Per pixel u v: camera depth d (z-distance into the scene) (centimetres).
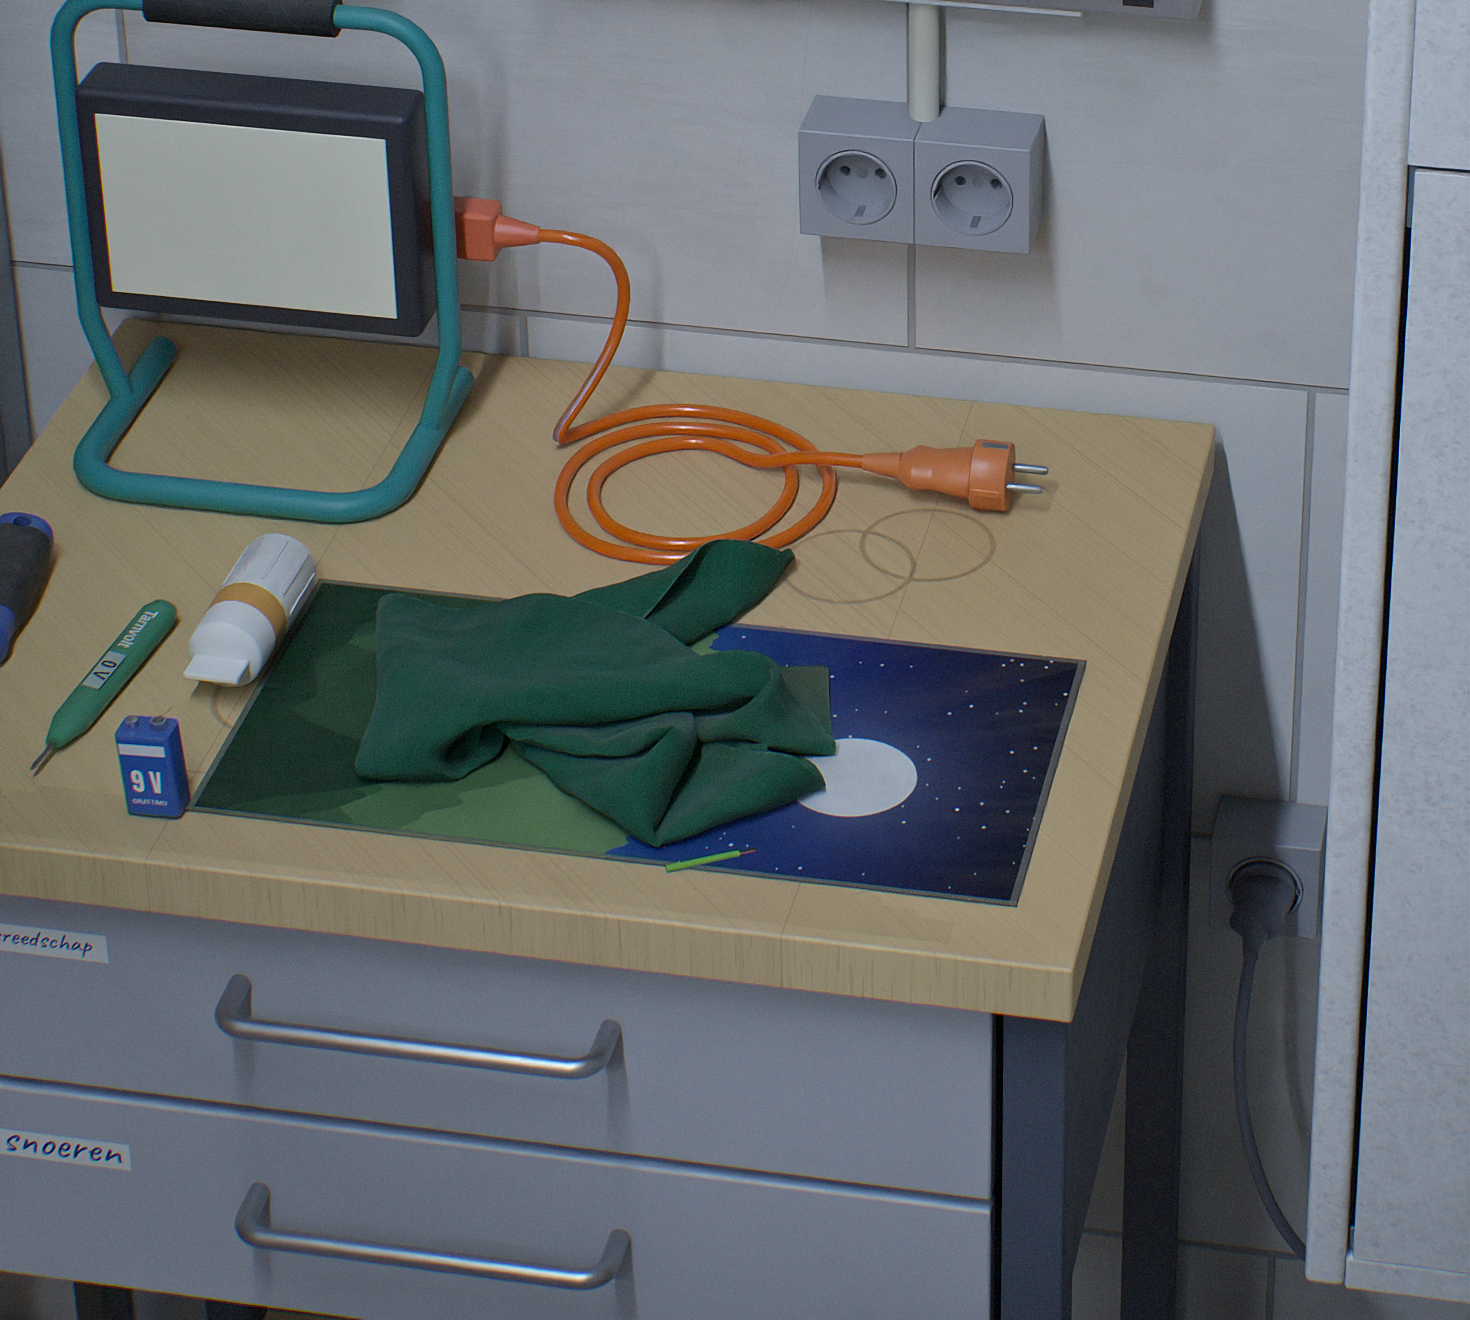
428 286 227.6
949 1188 203.0
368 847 201.0
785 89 231.7
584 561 222.5
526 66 233.9
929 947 194.7
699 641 215.9
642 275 238.6
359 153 222.4
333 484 228.9
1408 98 163.1
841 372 239.2
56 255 244.9
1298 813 245.8
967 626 217.5
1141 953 237.2
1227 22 225.2
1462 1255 187.7
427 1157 207.9
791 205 234.9
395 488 226.0
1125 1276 258.6
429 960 202.3
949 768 206.6
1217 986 253.8
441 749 204.4
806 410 235.9
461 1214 209.2
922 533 225.1
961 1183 202.7
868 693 212.0
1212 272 232.1
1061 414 235.7
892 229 229.5
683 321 239.5
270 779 205.5
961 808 203.8
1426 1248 187.9
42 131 241.3
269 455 231.5
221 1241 212.8
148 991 206.2
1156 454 232.1
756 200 235.1
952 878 199.0
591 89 233.8
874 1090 201.1
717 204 235.7
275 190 224.4
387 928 199.3
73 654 214.8
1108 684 213.0
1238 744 245.7
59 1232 214.5
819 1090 201.7
